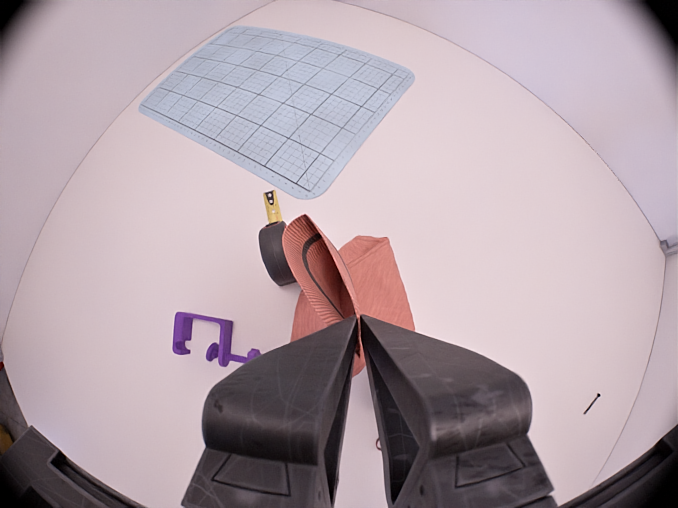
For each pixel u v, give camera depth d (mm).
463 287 269
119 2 188
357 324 107
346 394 74
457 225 285
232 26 410
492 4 244
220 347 240
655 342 217
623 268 262
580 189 296
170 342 262
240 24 410
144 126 344
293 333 250
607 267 264
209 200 301
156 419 238
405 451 55
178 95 353
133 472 213
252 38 384
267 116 326
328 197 296
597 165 308
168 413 241
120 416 236
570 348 242
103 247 294
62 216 314
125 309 272
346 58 354
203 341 263
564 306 256
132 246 292
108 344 261
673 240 233
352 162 306
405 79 339
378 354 70
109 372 251
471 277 271
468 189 296
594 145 309
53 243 302
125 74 311
